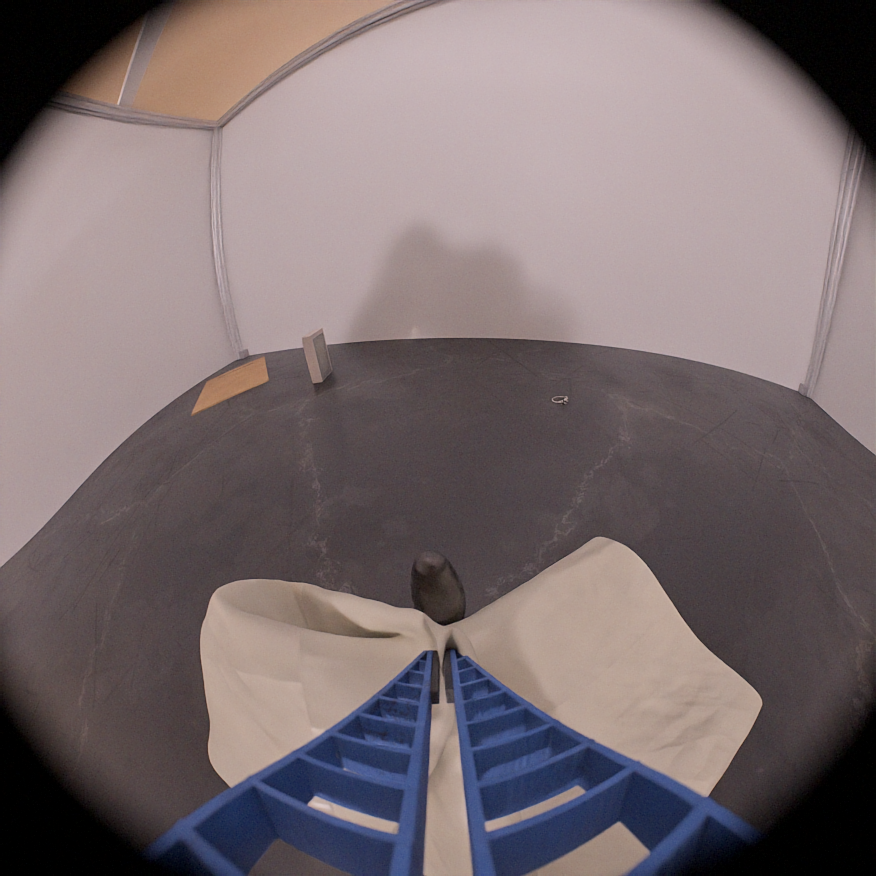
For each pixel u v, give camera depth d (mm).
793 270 212
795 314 264
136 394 531
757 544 136
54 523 195
